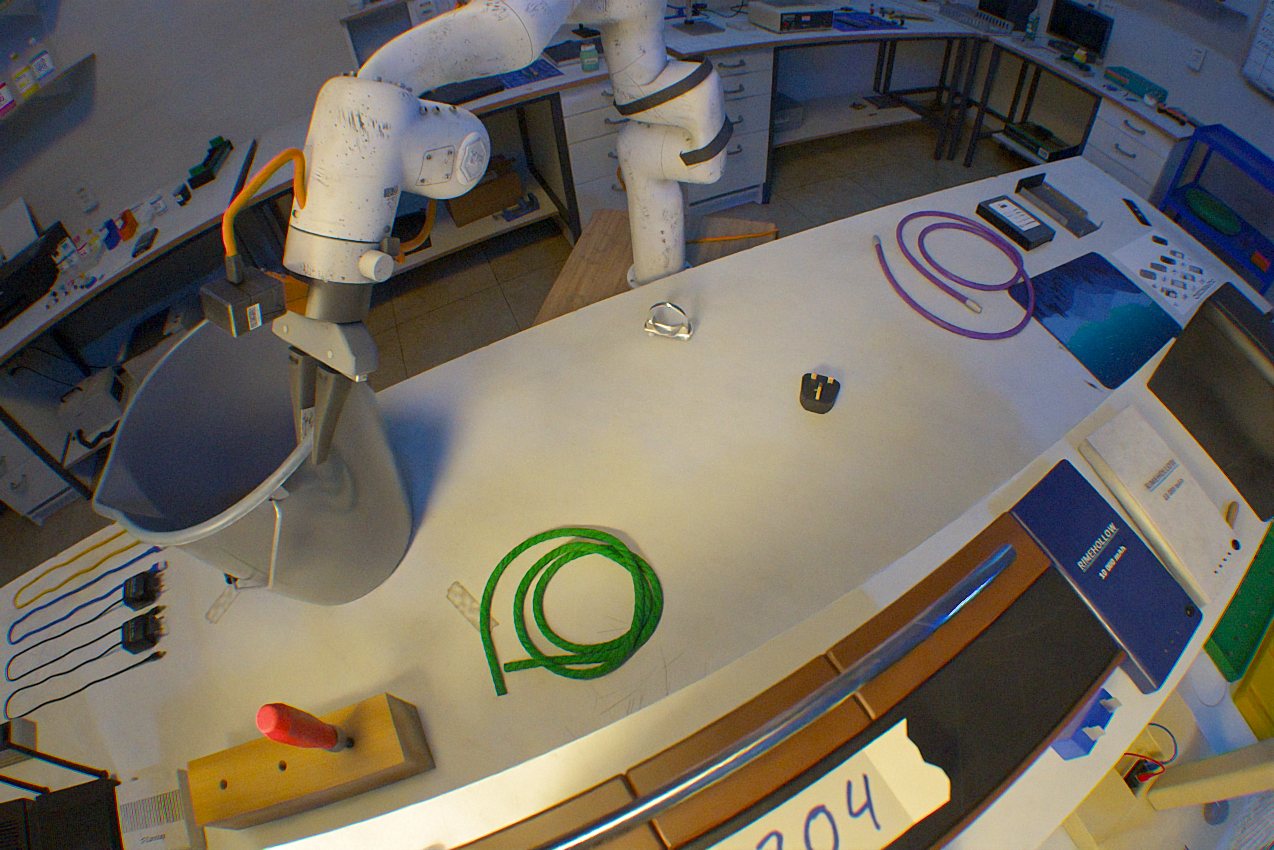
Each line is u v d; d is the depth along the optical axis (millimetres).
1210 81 1588
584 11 549
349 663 531
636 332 829
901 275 898
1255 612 474
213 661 517
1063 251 954
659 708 244
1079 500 279
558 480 677
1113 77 1885
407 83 416
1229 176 1718
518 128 2287
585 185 1939
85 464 1621
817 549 607
